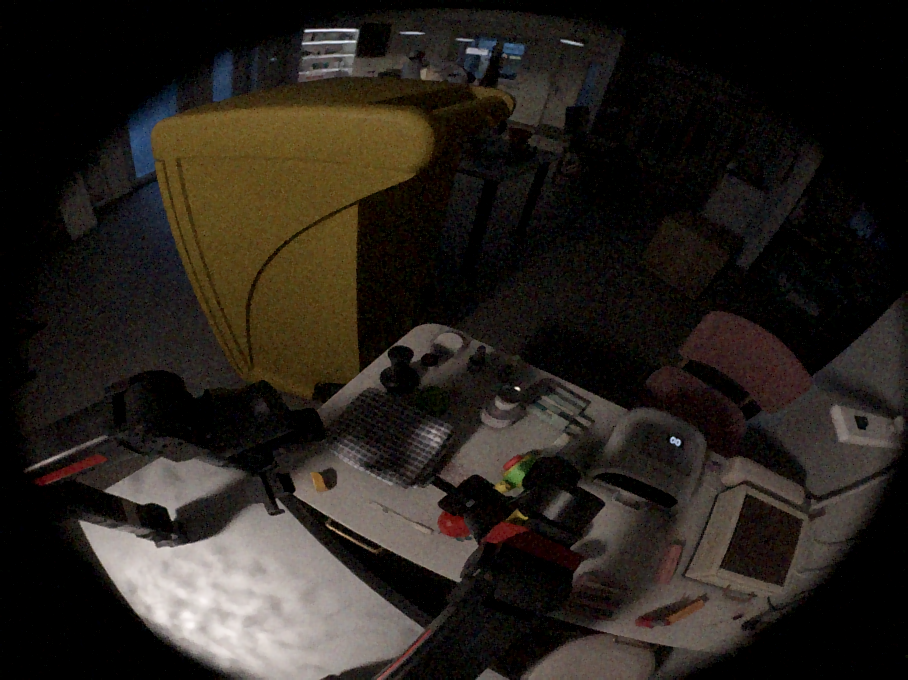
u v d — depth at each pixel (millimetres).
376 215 866
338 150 556
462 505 401
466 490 399
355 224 743
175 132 525
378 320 1314
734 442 1104
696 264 2232
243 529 574
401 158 555
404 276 1393
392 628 494
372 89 665
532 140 4683
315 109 486
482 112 780
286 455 633
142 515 402
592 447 728
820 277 2049
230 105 529
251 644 412
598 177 3195
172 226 798
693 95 3208
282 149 564
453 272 2195
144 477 587
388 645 468
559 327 2012
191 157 592
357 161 573
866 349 797
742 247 2890
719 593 515
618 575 551
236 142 553
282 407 348
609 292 2294
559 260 2443
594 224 2919
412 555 549
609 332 2047
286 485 397
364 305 1032
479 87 918
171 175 640
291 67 2815
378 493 615
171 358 1548
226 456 315
